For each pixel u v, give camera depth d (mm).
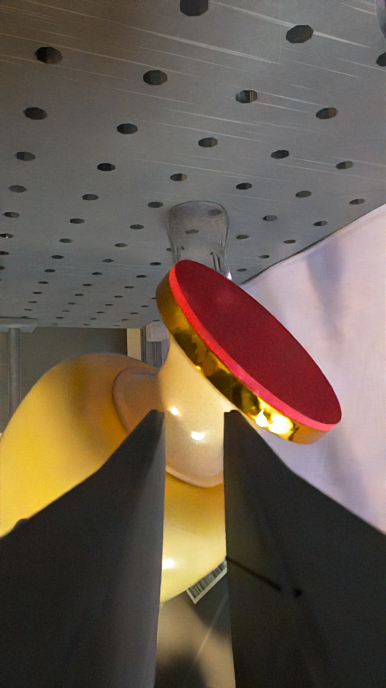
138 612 66
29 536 56
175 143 342
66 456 115
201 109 306
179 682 171
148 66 268
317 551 53
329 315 533
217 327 112
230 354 105
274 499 64
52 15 232
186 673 169
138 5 229
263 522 59
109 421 122
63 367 135
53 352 2463
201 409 121
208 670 164
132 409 127
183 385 122
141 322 918
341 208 461
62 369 134
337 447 520
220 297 129
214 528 125
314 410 116
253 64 270
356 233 491
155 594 82
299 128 331
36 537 55
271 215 481
